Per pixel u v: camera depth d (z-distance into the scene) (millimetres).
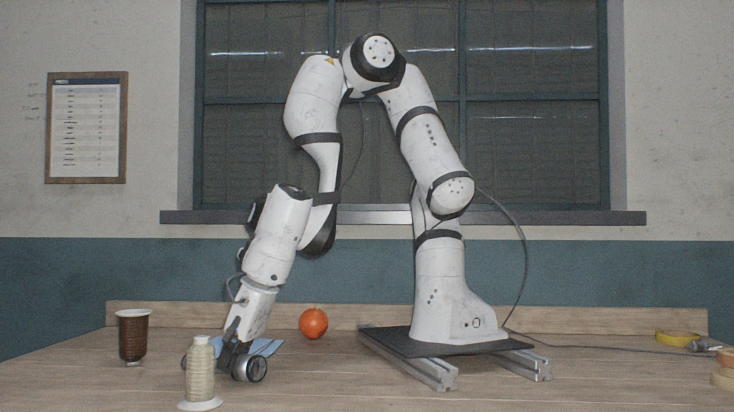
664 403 904
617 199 1572
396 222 1515
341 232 1555
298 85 1116
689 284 1483
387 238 1545
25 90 1639
